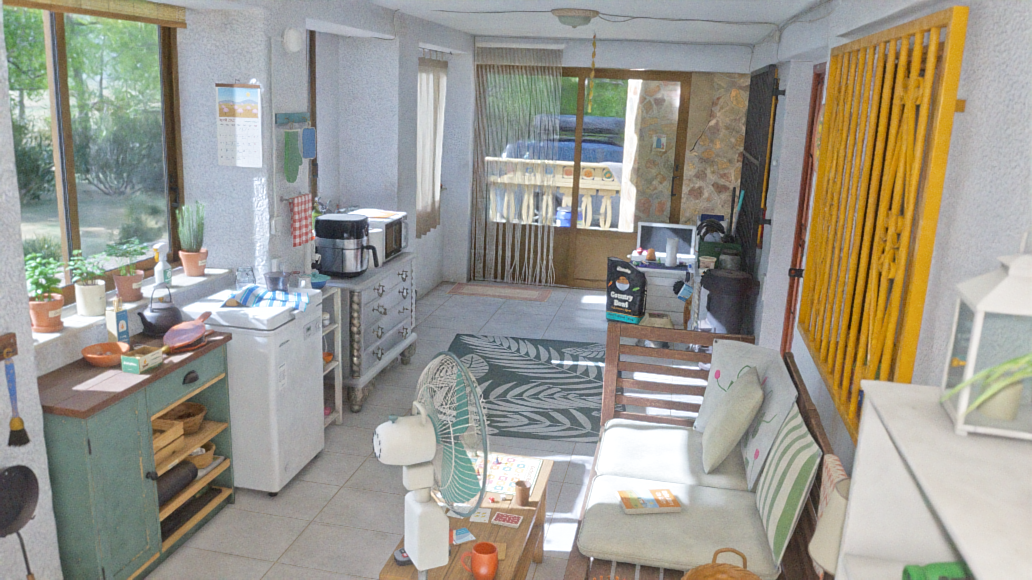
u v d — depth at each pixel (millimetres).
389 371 5344
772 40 5509
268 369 3466
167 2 3471
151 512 2967
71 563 2708
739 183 7296
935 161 1825
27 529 2512
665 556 2497
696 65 7066
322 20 4295
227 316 3443
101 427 2664
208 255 4027
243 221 3946
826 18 3724
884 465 1256
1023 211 1459
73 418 2563
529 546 3034
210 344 3237
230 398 3537
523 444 4319
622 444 3255
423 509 1996
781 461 2491
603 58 7209
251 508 3539
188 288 3653
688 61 7070
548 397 4994
